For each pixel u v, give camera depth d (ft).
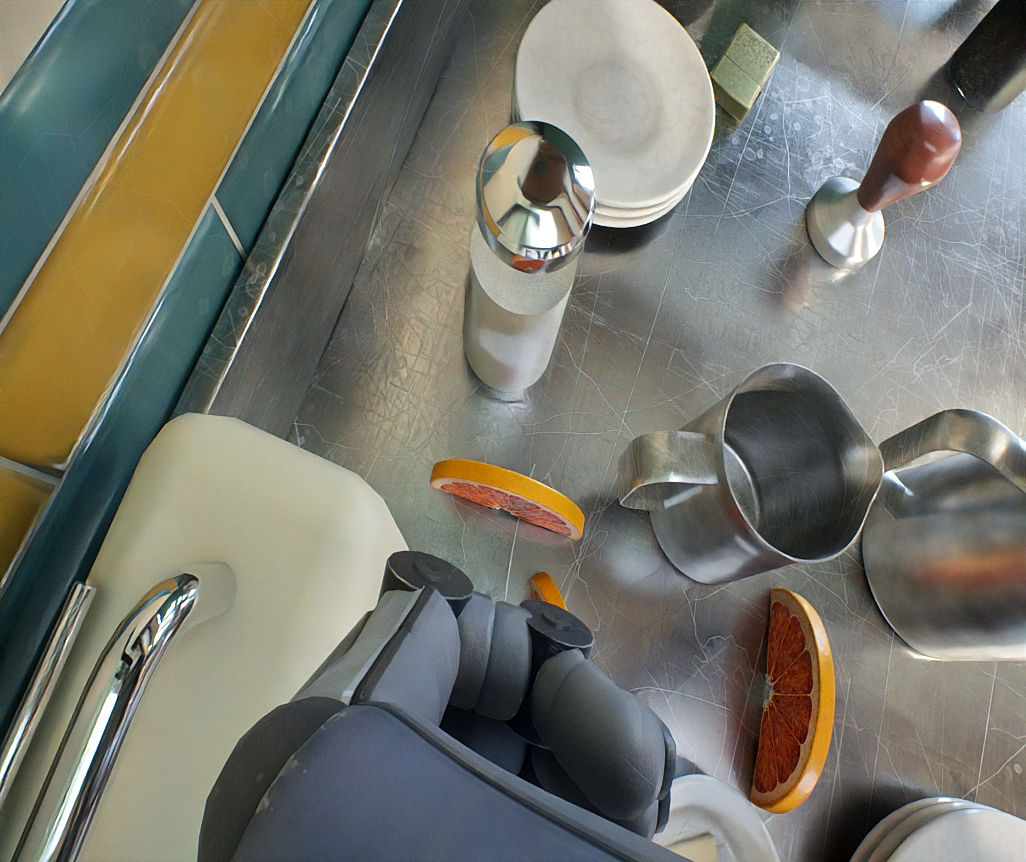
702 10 1.418
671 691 1.004
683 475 0.801
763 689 1.024
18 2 0.413
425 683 0.183
